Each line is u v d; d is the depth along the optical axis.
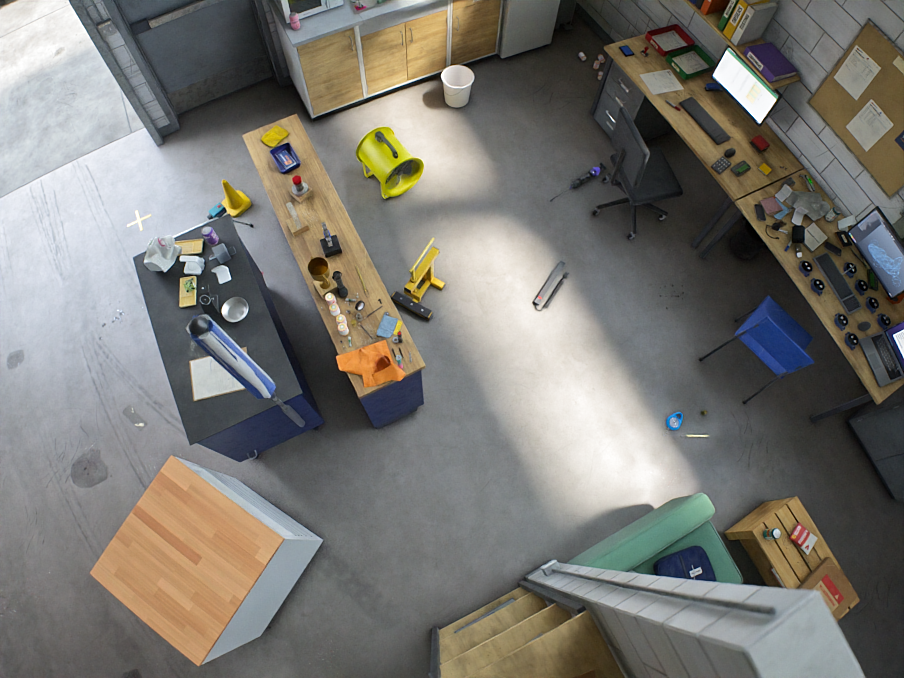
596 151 4.506
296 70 4.125
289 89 4.709
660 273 4.094
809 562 2.975
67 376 3.704
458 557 3.342
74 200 4.265
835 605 2.836
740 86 3.543
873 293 3.249
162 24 3.767
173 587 2.296
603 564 2.781
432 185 4.339
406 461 3.555
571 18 5.009
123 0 3.436
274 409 2.821
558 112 4.655
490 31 4.510
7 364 3.723
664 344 3.884
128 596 2.269
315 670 3.073
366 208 4.250
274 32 4.183
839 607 2.832
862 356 3.084
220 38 4.138
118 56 3.656
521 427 3.650
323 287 2.912
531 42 4.800
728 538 3.379
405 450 3.581
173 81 4.260
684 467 3.564
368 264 3.035
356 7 4.040
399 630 3.175
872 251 3.124
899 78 2.644
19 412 3.592
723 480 3.532
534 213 4.262
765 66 3.234
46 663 2.981
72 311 3.893
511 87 4.751
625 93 4.099
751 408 3.718
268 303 3.351
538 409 3.697
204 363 2.803
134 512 2.410
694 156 4.524
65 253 4.077
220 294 2.954
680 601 1.330
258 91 4.701
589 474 3.542
